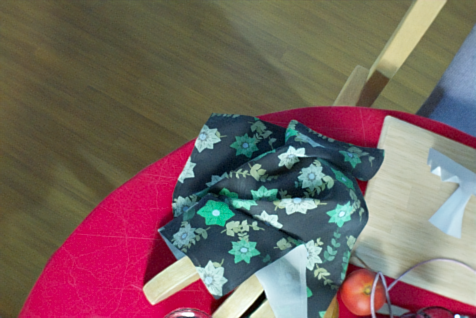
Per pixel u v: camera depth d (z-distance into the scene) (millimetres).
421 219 880
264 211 807
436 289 851
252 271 764
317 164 826
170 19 1821
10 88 1683
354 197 811
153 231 837
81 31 1771
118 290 804
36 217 1572
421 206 887
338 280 804
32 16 1768
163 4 1836
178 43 1796
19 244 1542
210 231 797
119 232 831
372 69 1096
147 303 804
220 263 770
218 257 771
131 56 1763
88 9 1799
